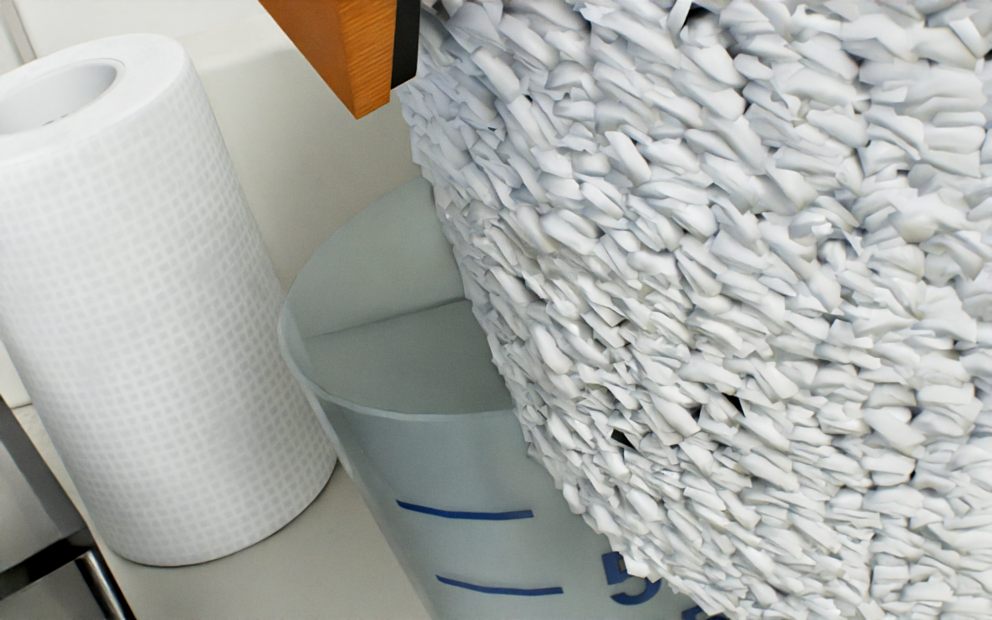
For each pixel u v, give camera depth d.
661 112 0.073
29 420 0.323
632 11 0.068
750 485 0.099
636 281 0.086
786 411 0.090
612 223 0.082
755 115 0.070
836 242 0.076
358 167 0.299
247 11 0.322
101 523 0.270
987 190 0.068
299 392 0.268
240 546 0.266
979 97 0.064
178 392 0.251
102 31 0.324
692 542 0.110
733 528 0.104
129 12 0.322
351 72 0.073
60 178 0.231
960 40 0.062
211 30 0.300
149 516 0.262
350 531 0.265
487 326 0.115
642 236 0.082
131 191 0.236
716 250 0.079
